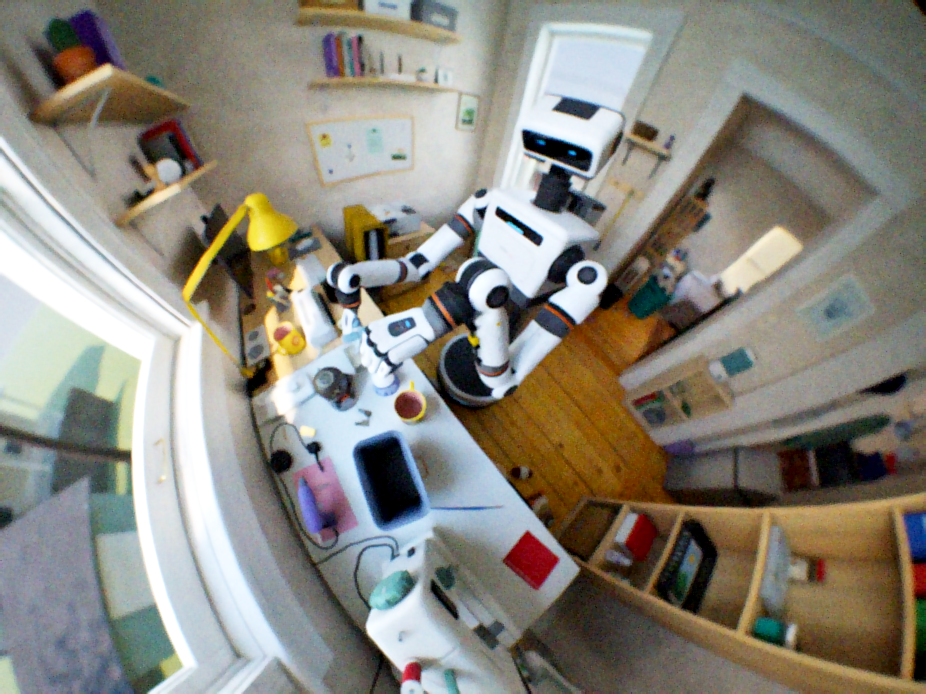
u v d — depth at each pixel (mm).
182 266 427
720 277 1974
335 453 518
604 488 1148
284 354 610
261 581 220
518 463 1230
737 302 625
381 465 514
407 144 1100
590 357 1718
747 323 587
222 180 632
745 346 595
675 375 1038
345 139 870
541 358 452
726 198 1393
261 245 375
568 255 377
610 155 231
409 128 1003
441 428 583
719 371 730
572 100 195
